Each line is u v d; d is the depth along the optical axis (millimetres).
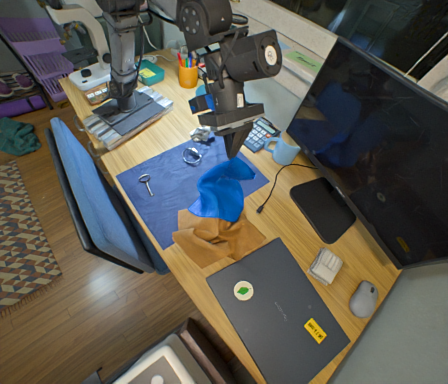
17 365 887
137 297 1103
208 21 267
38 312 989
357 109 435
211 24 271
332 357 426
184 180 644
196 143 723
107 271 1149
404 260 444
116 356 942
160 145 703
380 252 598
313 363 417
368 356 439
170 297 1128
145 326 1034
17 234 1163
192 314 1097
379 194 456
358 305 482
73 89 812
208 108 418
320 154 571
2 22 1501
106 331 992
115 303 1070
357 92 421
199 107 410
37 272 1075
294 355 422
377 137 419
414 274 564
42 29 1621
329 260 535
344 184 534
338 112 479
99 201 463
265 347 426
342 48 411
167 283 1165
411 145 367
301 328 453
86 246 385
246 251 529
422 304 455
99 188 547
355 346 493
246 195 644
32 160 1448
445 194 346
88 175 491
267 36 260
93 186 486
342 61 422
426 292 477
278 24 687
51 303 1017
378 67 369
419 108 339
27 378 871
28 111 1659
